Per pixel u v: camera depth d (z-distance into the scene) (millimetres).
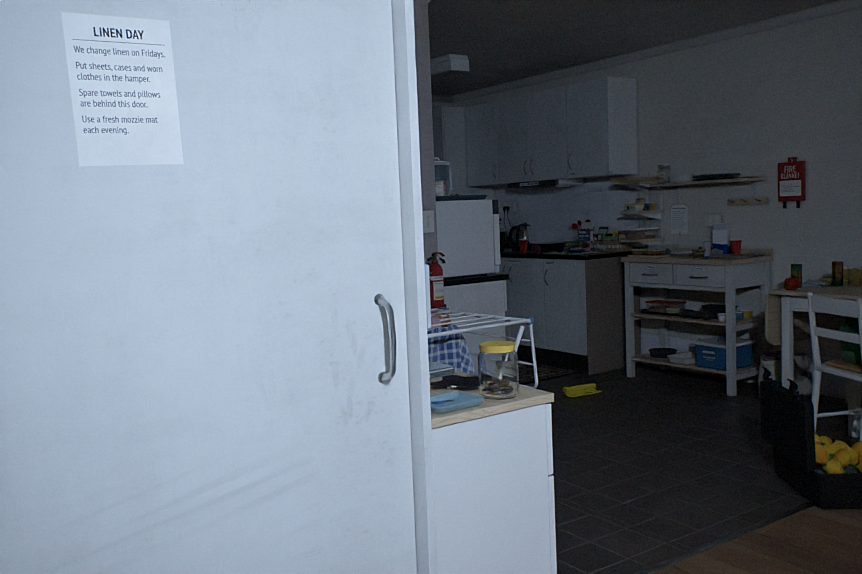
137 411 1206
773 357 5035
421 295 1439
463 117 7452
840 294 4245
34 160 1112
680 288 5521
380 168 1422
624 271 5908
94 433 1174
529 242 7151
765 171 5405
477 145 7347
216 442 1277
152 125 1197
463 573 1679
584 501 3506
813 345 3942
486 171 7273
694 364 5582
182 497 1251
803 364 5072
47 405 1137
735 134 5563
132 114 1181
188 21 1221
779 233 5360
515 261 6657
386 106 1423
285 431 1344
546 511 1805
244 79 1274
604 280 6122
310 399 1367
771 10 5018
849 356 3876
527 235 7144
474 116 7347
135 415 1205
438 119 7365
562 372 6187
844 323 3904
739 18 5190
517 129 6888
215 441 1276
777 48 5270
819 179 5113
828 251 5105
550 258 6287
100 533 1186
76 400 1158
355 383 1415
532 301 6529
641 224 6288
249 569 1320
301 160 1336
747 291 5588
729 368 5258
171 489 1241
